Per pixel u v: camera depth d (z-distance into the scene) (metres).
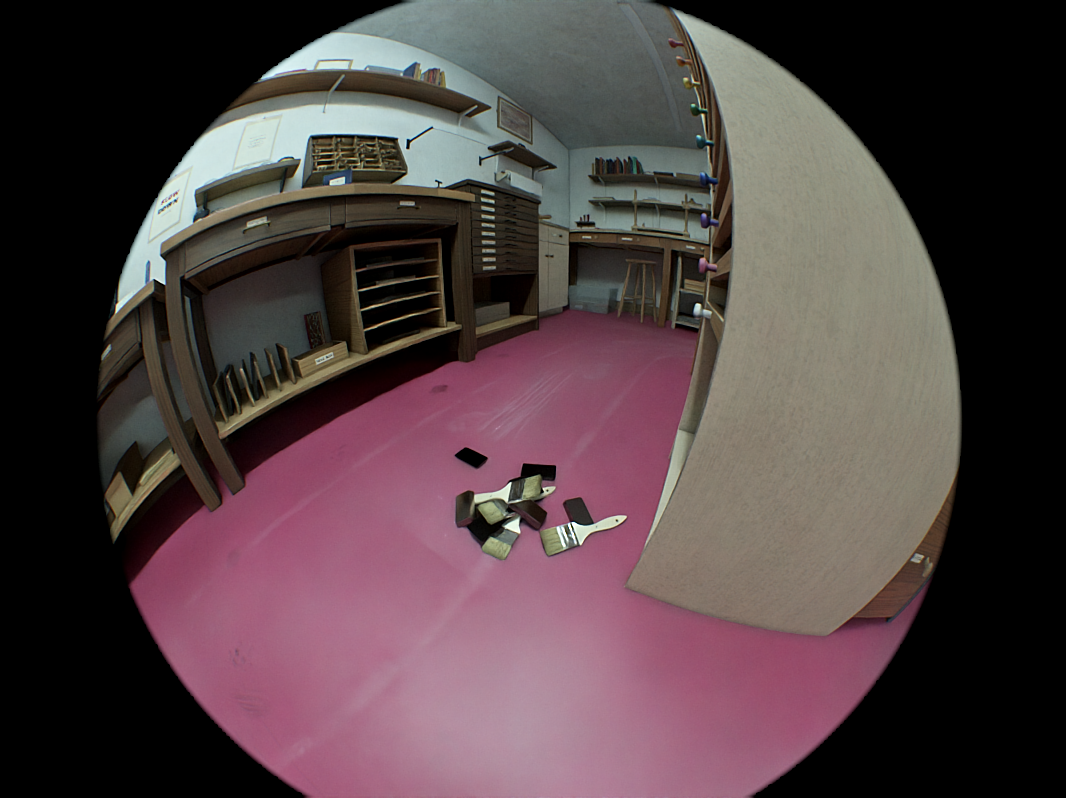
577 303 2.874
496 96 1.166
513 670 0.290
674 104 0.891
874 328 0.078
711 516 0.261
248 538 0.396
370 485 0.622
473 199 0.984
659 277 2.622
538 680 0.276
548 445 0.775
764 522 0.220
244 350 0.759
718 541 0.267
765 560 0.232
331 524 0.500
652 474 0.658
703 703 0.188
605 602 0.386
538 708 0.235
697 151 1.527
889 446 0.087
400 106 0.734
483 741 0.182
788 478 0.188
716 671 0.230
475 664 0.296
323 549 0.438
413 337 1.117
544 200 2.302
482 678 0.276
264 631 0.226
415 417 0.915
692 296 2.506
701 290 2.065
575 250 2.912
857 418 0.118
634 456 0.724
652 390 1.093
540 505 0.587
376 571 0.421
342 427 0.860
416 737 0.169
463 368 1.314
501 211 1.264
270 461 0.667
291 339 0.980
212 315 0.537
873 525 0.108
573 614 0.372
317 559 0.414
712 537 0.270
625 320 2.490
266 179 0.432
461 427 0.858
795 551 0.200
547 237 2.024
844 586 0.142
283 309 0.887
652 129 1.449
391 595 0.383
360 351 0.946
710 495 0.253
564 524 0.509
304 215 0.467
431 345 1.677
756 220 0.120
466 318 1.274
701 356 0.546
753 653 0.229
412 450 0.754
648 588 0.375
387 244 0.835
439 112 0.961
